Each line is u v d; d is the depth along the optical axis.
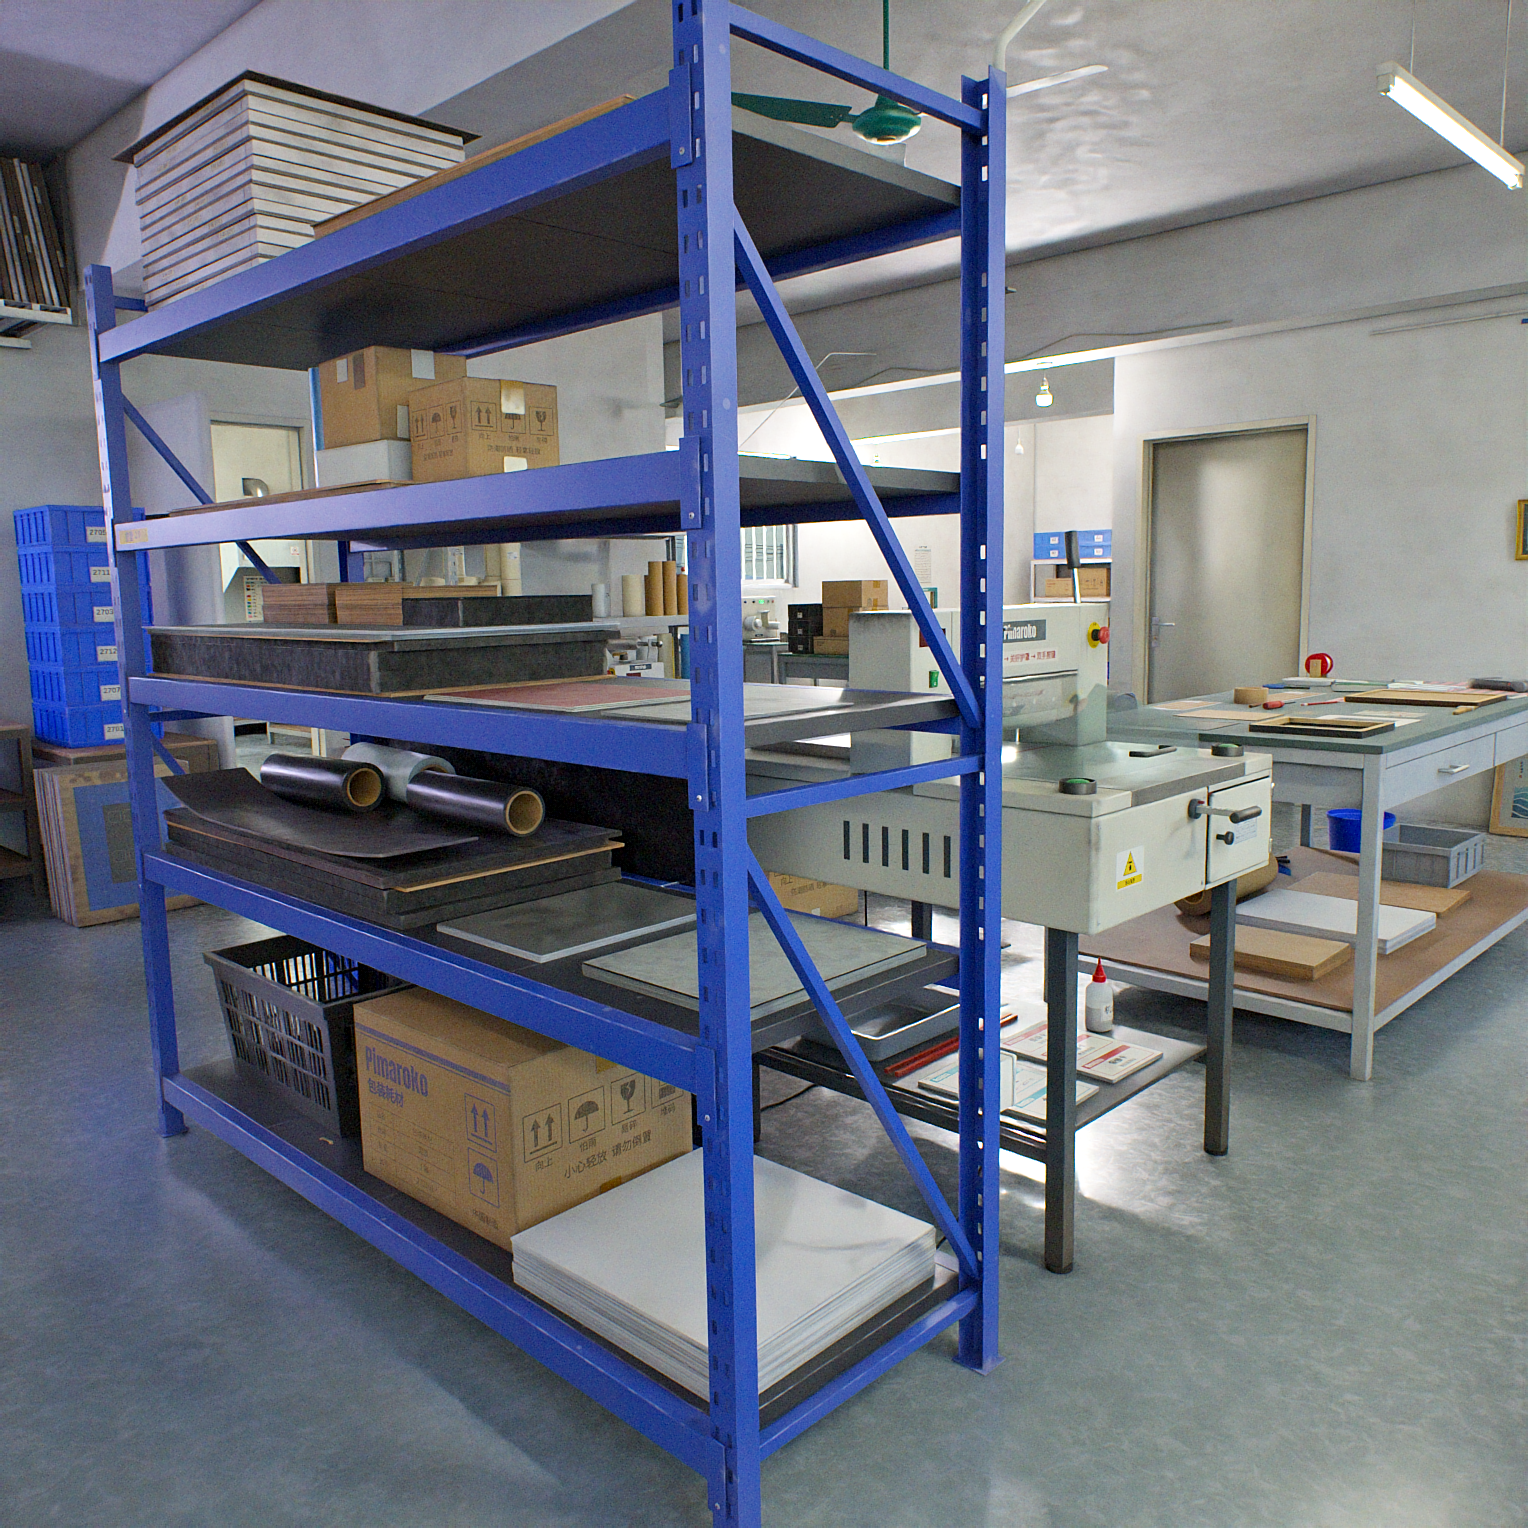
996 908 1.970
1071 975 2.271
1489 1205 2.562
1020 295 7.565
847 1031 1.753
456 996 2.007
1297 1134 2.905
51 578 5.343
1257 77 4.789
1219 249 6.703
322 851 2.400
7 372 5.856
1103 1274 2.336
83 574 5.390
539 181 1.636
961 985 2.002
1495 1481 1.785
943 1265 2.099
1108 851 2.209
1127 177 5.954
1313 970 3.468
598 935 2.110
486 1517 1.754
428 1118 2.299
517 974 1.946
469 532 2.838
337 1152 2.569
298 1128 2.688
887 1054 2.763
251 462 12.035
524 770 2.863
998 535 1.893
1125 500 7.558
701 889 1.566
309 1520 1.755
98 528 5.418
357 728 2.138
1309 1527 1.706
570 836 2.508
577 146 1.576
